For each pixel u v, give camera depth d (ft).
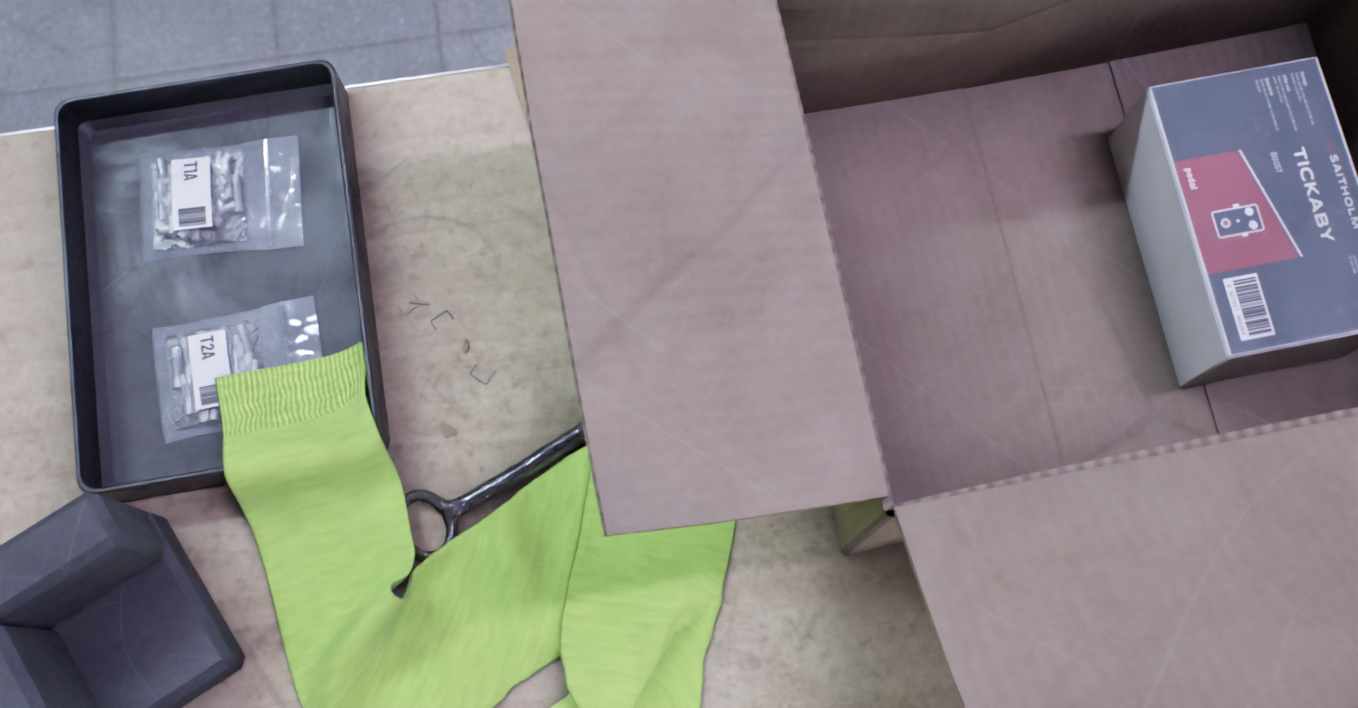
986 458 2.139
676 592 2.048
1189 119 2.073
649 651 2.018
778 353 1.668
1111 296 2.213
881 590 2.102
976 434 2.149
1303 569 1.536
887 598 2.099
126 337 2.182
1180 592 1.531
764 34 1.812
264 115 2.282
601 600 2.075
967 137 2.278
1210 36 2.304
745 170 1.735
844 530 2.039
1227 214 2.034
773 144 1.762
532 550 2.090
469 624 2.075
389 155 2.280
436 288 2.221
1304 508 1.593
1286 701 1.423
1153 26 2.215
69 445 2.150
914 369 2.175
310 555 2.099
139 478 2.125
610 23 1.735
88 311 2.172
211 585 2.096
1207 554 1.562
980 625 1.526
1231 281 2.007
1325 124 2.072
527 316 2.210
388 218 2.251
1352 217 2.034
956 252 2.226
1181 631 1.496
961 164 2.266
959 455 2.140
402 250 2.237
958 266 2.220
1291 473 1.629
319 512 2.100
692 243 1.674
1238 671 1.454
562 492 2.127
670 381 1.610
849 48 2.076
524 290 2.222
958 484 2.128
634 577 2.080
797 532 2.124
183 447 2.138
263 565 2.096
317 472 2.057
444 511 2.099
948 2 1.988
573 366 1.586
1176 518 1.600
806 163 1.771
